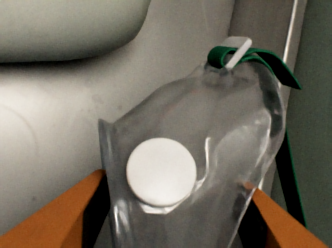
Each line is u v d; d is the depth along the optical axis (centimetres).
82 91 24.0
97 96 24.4
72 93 23.7
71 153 23.7
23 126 22.4
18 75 22.3
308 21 23.0
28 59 18.9
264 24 25.0
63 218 8.1
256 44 25.3
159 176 9.2
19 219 22.3
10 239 7.1
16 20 16.5
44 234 7.4
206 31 28.3
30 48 17.8
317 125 20.4
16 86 22.2
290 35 22.8
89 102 24.2
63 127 23.4
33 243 7.0
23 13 16.4
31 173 22.6
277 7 24.2
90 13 17.2
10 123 22.1
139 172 9.2
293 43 22.8
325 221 18.4
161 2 26.6
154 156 9.4
